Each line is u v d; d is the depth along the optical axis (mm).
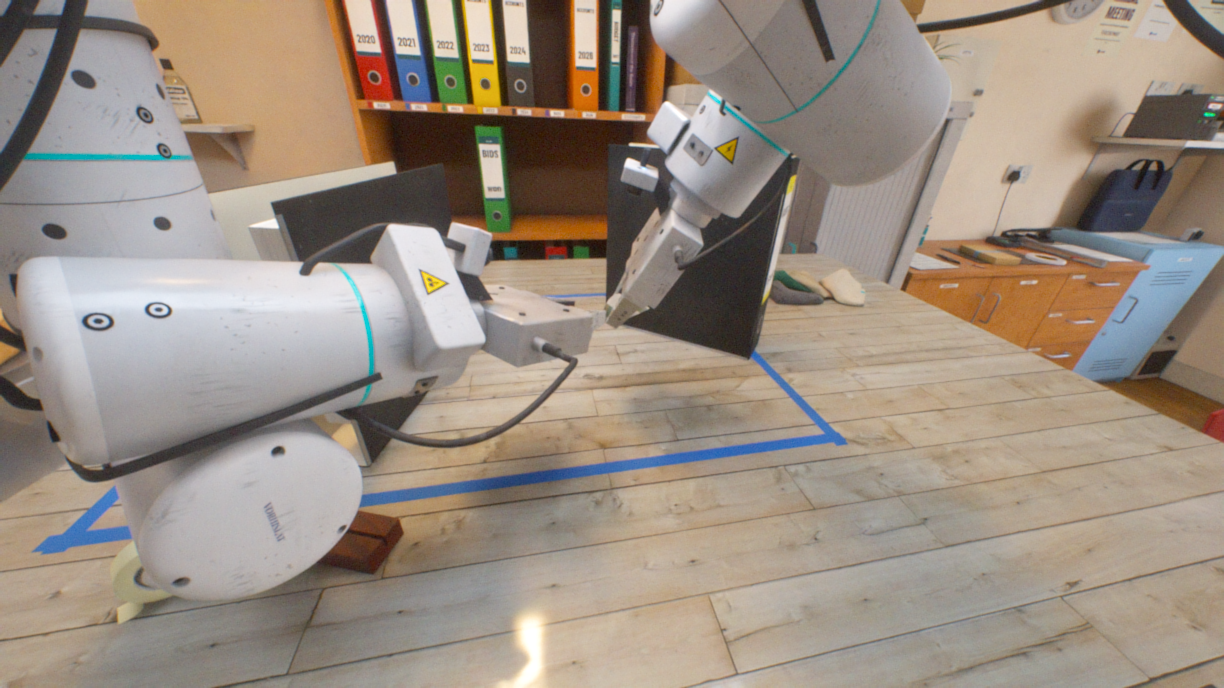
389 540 379
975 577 384
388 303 264
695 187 395
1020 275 1782
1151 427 596
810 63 235
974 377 698
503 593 354
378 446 483
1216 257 2026
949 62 1667
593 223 1592
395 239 271
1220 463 535
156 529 201
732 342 714
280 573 249
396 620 332
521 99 1239
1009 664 322
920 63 263
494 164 1310
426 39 1196
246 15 1260
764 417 580
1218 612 365
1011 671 318
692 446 523
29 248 211
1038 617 355
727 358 721
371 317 254
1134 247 1975
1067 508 460
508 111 1234
